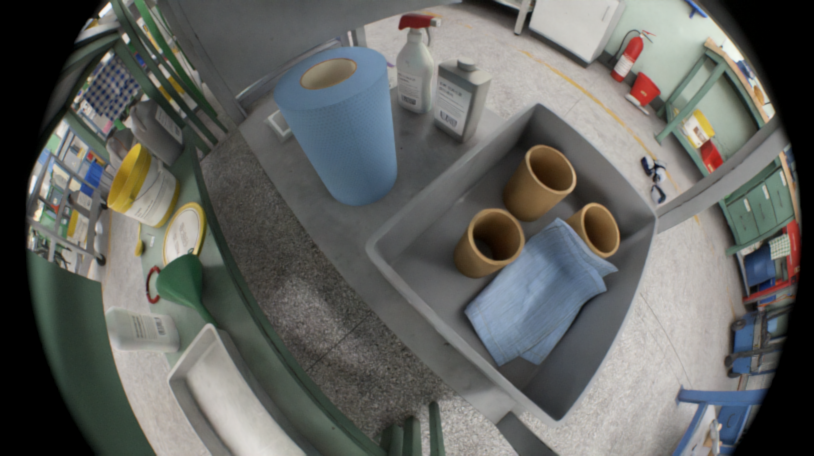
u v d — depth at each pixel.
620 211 0.362
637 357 0.469
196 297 0.316
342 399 0.473
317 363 0.504
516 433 0.250
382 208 0.449
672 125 0.668
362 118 0.257
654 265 0.577
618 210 0.365
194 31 0.104
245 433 0.264
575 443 0.391
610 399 0.431
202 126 0.652
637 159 0.754
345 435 0.287
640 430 0.351
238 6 0.121
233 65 0.179
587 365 0.233
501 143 0.381
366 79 0.232
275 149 0.509
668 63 0.604
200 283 0.339
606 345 0.228
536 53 1.020
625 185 0.318
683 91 0.630
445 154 0.494
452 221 0.428
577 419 0.424
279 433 0.275
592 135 0.779
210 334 0.308
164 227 0.417
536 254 0.392
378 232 0.273
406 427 0.410
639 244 0.302
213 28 0.120
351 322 0.543
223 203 0.662
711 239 0.608
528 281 0.378
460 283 0.390
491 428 0.441
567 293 0.373
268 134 0.530
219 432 0.252
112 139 0.238
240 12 0.130
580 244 0.324
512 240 0.317
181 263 0.292
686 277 0.548
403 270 0.398
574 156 0.385
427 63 0.403
